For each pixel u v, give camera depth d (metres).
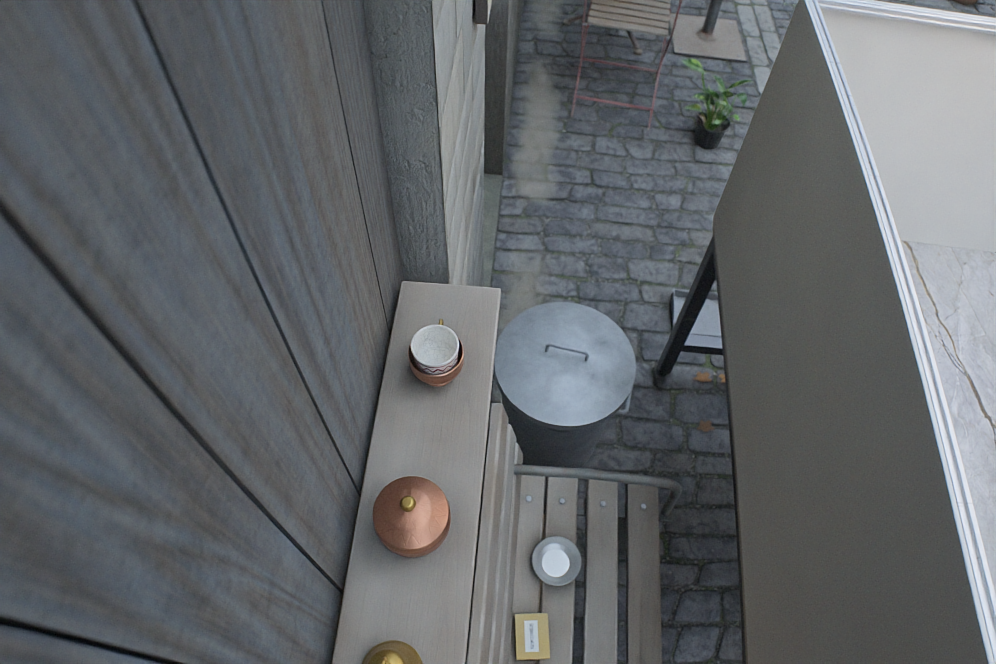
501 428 1.365
